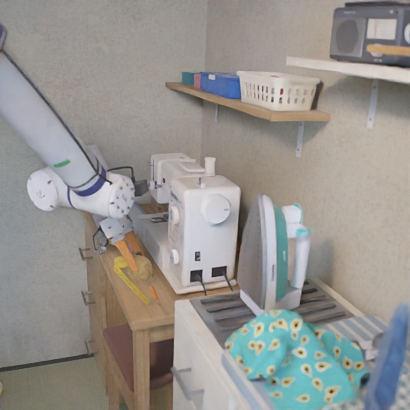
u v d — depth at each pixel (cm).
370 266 102.9
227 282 121.5
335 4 105.3
